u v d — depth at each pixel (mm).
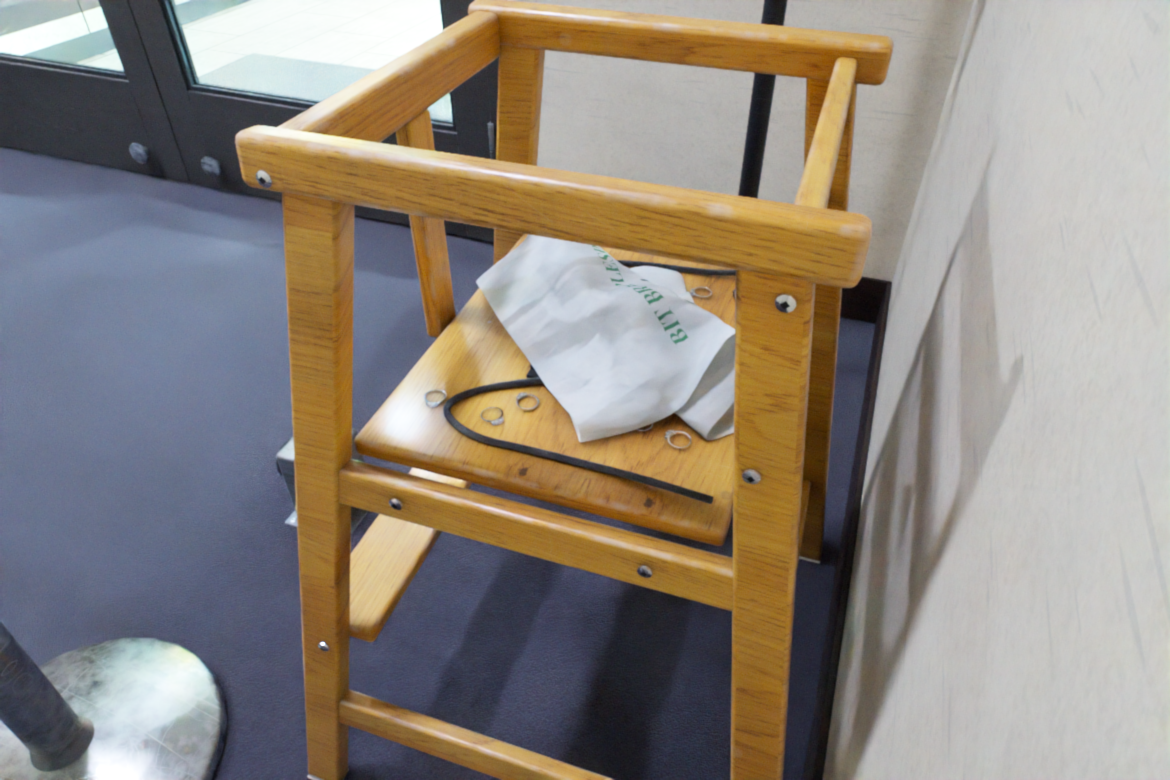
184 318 1621
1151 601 214
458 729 777
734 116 1476
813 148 503
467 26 680
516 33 724
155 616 1070
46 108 2115
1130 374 265
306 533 664
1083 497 281
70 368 1490
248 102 1862
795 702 979
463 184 444
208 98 1897
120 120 2045
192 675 973
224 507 1222
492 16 712
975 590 395
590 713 966
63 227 1920
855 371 1497
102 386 1449
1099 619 244
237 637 1045
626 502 569
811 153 497
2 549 1157
